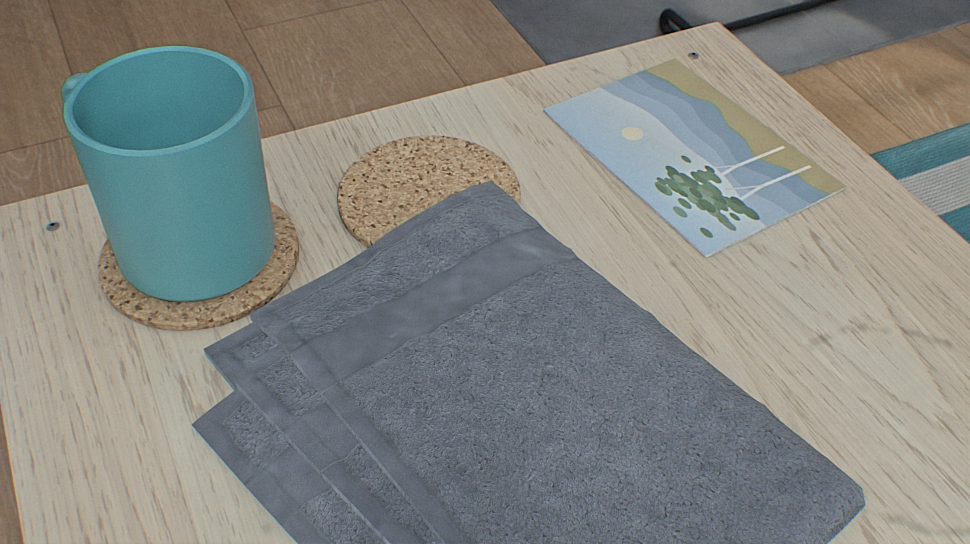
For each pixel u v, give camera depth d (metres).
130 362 0.479
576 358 0.464
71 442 0.447
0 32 1.389
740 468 0.424
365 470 0.425
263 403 0.448
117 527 0.418
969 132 1.258
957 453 0.451
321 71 1.338
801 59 1.366
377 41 1.389
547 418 0.440
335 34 1.400
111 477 0.435
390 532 0.405
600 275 0.513
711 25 0.691
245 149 0.458
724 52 0.668
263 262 0.508
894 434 0.457
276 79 1.324
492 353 0.465
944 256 0.538
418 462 0.424
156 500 0.427
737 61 0.661
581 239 0.542
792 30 1.416
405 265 0.502
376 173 0.568
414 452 0.427
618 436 0.434
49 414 0.457
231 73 0.477
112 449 0.445
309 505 0.419
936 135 1.252
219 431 0.445
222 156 0.445
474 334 0.473
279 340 0.469
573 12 1.438
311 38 1.392
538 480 0.419
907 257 0.537
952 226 1.142
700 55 0.665
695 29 0.687
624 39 1.393
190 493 0.430
